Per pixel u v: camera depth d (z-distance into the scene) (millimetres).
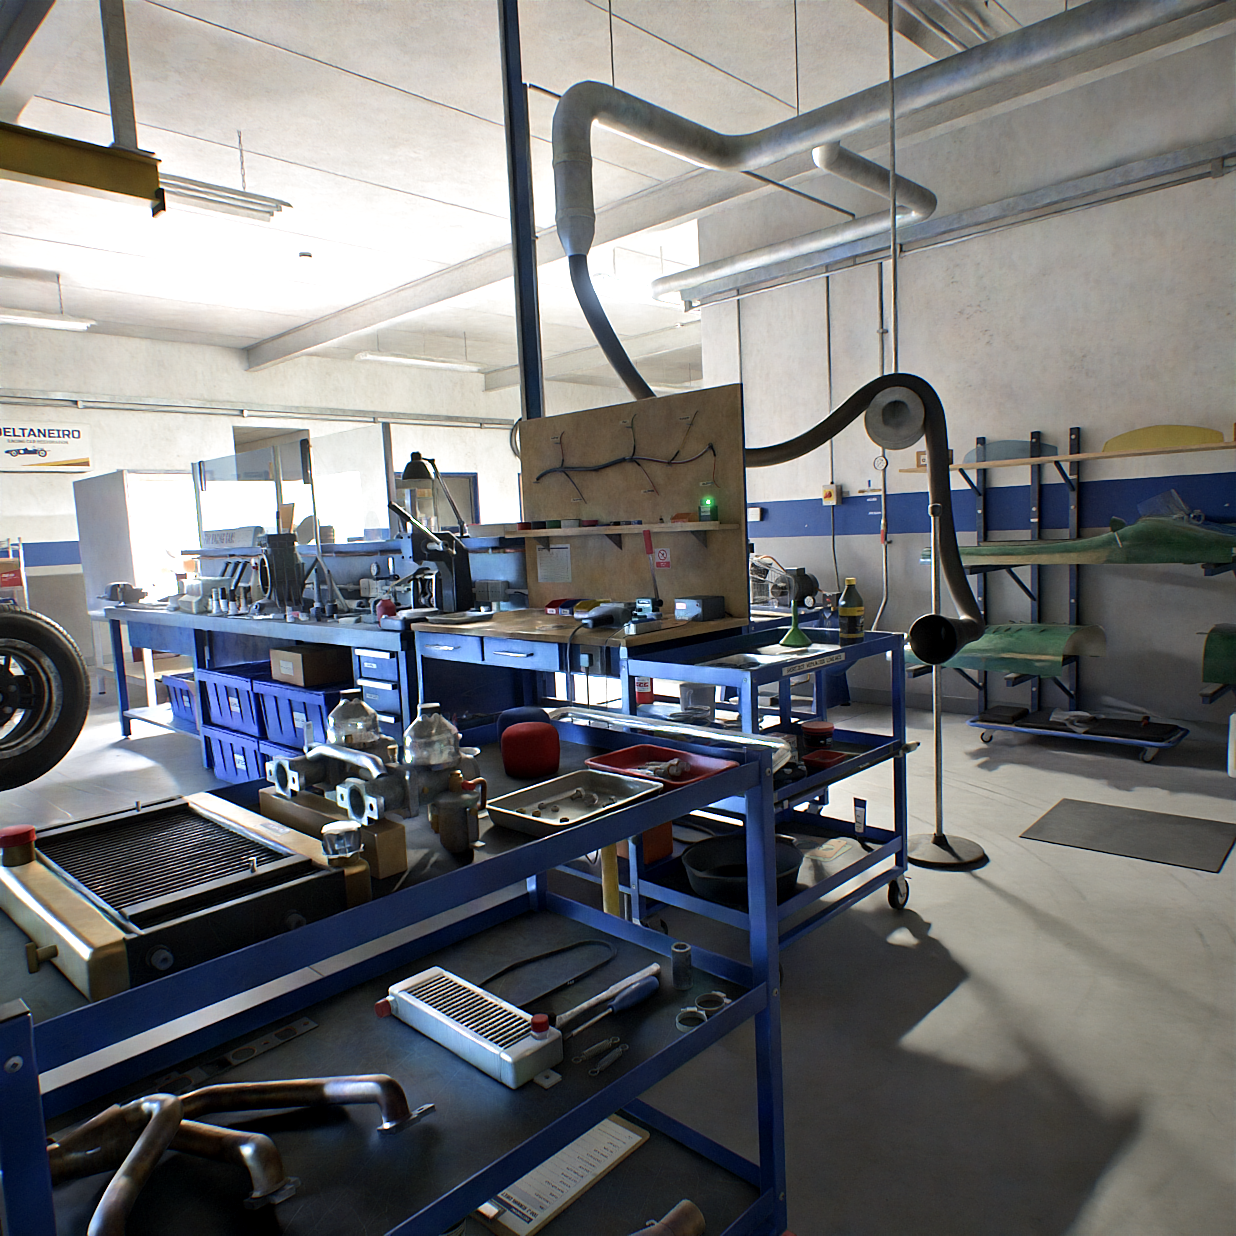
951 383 5301
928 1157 1742
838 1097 1934
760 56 4541
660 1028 1320
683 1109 1919
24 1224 679
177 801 1177
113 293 8190
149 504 8071
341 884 922
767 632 2988
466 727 3360
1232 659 3912
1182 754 4385
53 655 2943
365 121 5040
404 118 5027
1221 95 4270
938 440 3207
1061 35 3169
